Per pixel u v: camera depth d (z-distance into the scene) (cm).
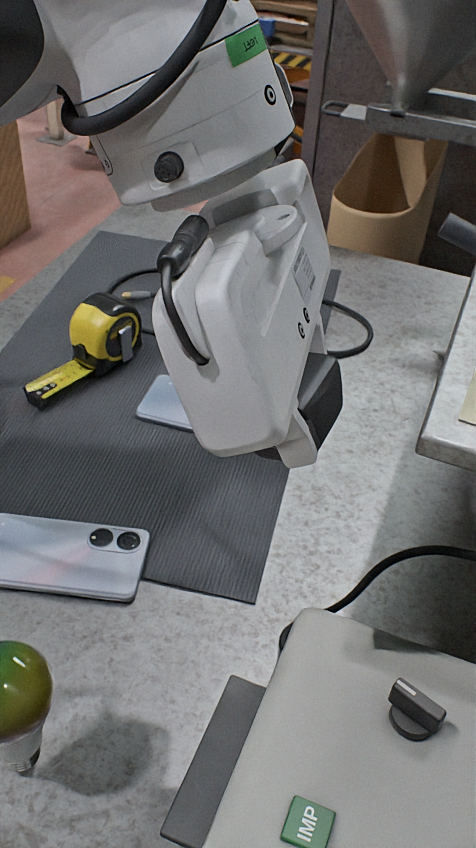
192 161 30.9
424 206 130.9
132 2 28.5
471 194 157.0
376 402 85.8
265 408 30.2
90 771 53.0
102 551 66.1
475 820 37.5
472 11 101.1
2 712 44.2
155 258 106.9
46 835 49.7
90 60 30.0
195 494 73.1
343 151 161.6
